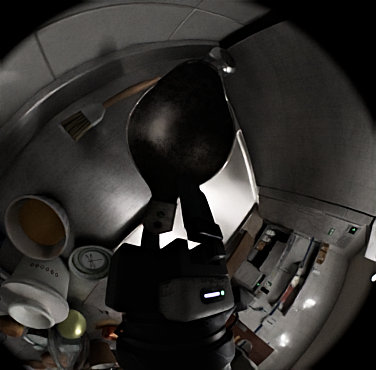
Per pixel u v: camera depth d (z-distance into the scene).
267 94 0.195
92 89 0.137
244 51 0.142
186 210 0.079
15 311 0.063
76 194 0.180
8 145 0.080
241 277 2.336
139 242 0.258
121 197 0.221
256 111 0.254
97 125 0.167
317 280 1.461
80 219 0.193
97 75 0.112
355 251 0.926
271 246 2.836
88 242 0.208
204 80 0.065
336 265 1.287
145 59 0.134
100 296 0.247
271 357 0.931
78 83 0.101
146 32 0.082
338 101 0.073
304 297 1.444
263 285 2.054
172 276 0.051
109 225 0.222
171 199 0.109
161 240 0.285
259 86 0.193
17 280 0.080
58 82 0.080
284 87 0.150
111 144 0.188
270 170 0.357
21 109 0.067
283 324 1.342
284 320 1.393
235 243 2.014
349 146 0.101
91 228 0.206
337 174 0.160
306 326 0.977
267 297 2.014
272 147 0.295
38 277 0.111
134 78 0.165
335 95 0.071
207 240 0.069
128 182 0.220
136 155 0.109
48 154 0.141
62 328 0.139
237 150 0.336
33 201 0.128
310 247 2.052
